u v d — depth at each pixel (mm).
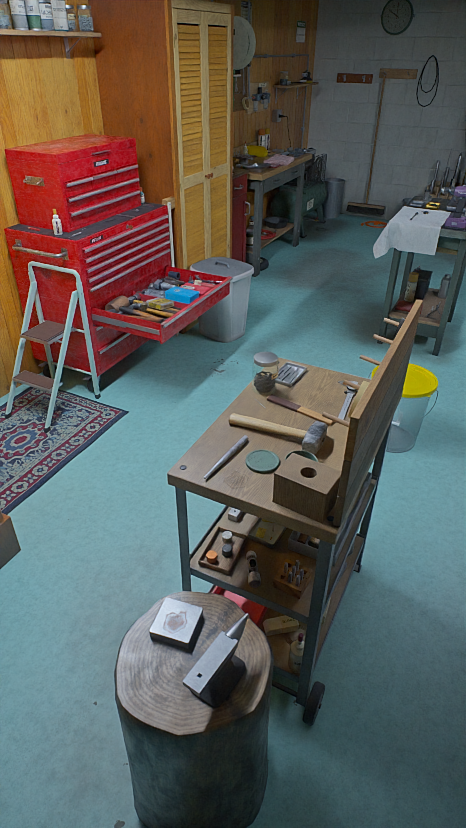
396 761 1584
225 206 3979
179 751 1119
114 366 3509
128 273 3127
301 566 1542
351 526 1718
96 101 3244
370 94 5944
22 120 2813
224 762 1198
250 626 1299
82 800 1496
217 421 1538
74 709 1700
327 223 6383
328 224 6348
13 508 2423
